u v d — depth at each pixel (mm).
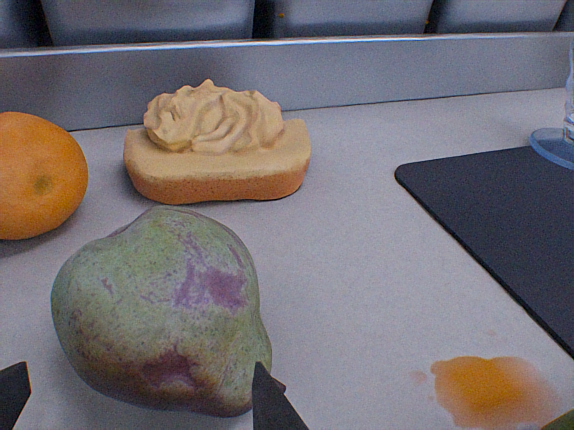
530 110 439
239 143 263
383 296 219
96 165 298
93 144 321
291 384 176
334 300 215
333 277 228
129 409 163
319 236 254
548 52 461
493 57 438
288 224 261
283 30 374
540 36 444
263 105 282
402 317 209
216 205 271
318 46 364
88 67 311
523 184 311
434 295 222
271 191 270
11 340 183
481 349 197
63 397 165
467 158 337
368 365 186
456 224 266
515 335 204
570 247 256
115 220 252
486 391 179
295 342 193
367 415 168
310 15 370
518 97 467
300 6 363
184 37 346
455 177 312
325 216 270
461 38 411
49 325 191
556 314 212
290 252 241
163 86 338
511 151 352
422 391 178
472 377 184
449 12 424
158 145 261
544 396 179
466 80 444
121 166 300
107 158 307
